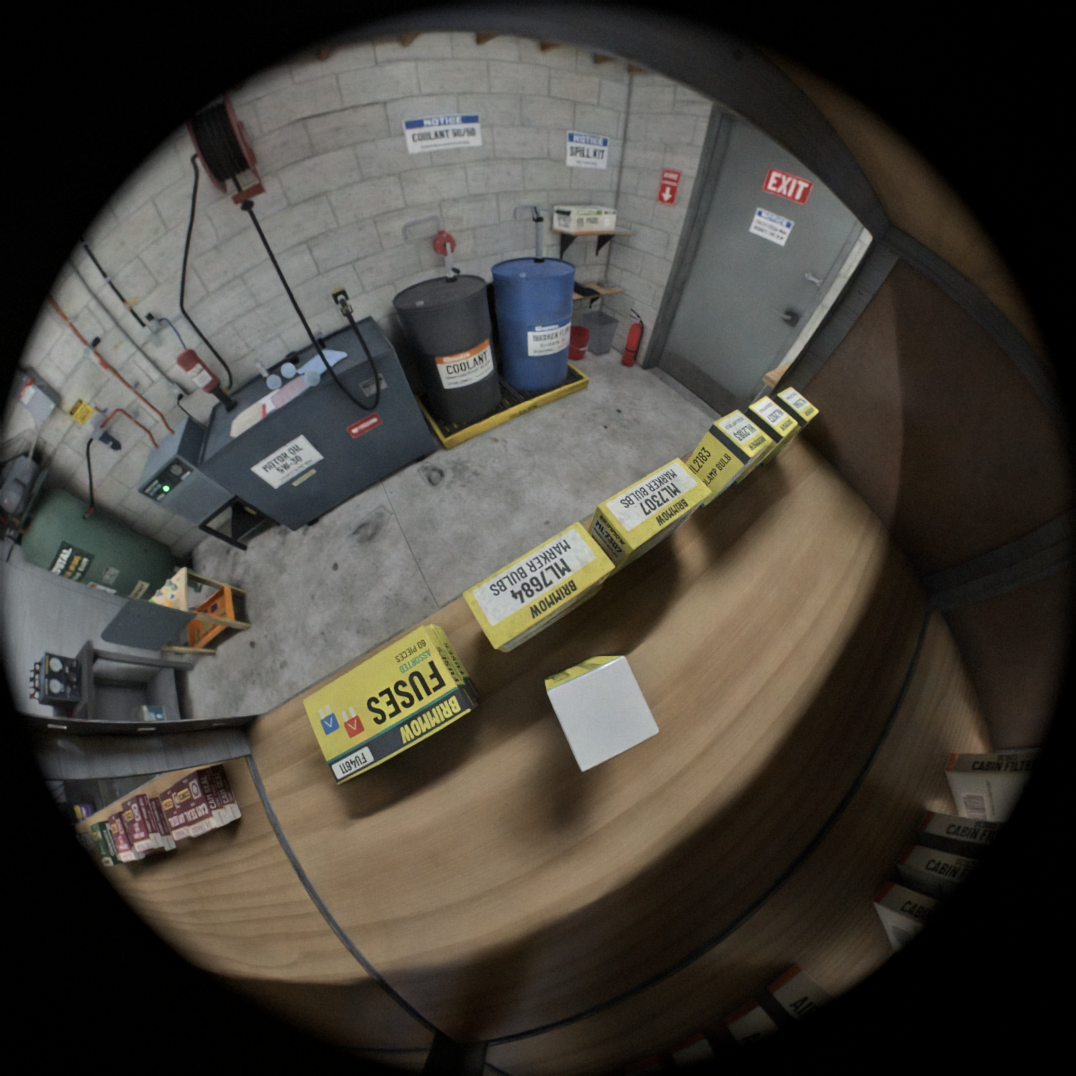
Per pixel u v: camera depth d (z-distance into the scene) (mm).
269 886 120
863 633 228
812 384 309
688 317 1807
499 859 162
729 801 174
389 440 1583
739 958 90
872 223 88
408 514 1718
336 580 1532
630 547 194
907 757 154
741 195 890
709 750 197
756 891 128
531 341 1679
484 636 244
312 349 1289
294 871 135
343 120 432
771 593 255
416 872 153
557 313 1531
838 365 260
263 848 140
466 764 198
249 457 1065
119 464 823
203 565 1562
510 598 179
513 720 214
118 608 985
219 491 1206
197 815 118
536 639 243
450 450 1936
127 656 767
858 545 277
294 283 982
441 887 148
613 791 187
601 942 122
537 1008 82
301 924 105
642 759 198
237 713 1149
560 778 193
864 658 216
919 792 127
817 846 137
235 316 895
